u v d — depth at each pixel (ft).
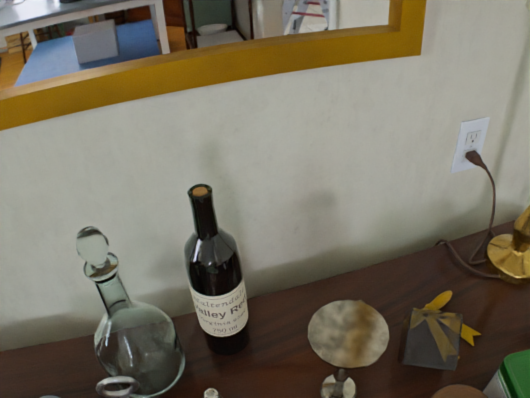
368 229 2.767
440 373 1.991
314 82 2.037
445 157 2.589
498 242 2.540
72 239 2.168
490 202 3.013
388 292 2.429
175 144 2.025
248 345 2.211
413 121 2.347
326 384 1.922
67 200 2.026
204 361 2.143
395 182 2.587
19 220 2.006
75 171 1.950
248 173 2.242
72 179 1.969
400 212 2.763
